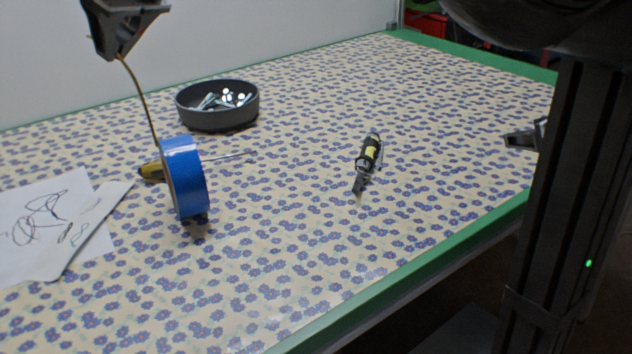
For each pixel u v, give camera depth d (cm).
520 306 52.6
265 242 75.0
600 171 40.6
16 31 103.9
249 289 66.7
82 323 62.4
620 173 42.4
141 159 97.5
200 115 102.6
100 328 61.7
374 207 81.9
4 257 73.5
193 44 129.3
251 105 106.3
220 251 73.5
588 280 50.8
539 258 48.6
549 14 24.0
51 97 113.4
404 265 70.1
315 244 74.3
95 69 116.8
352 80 130.3
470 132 103.7
